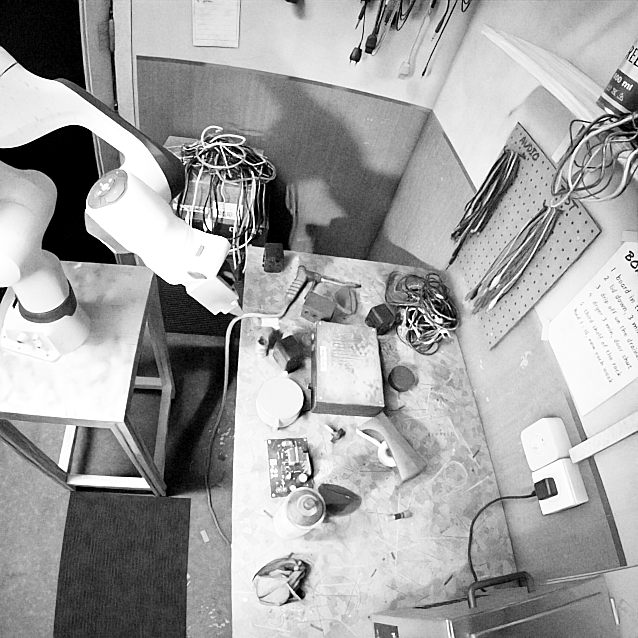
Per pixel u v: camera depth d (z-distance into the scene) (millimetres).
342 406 830
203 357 1781
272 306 1005
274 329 965
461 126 1160
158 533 1294
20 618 961
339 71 1234
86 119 471
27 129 408
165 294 1578
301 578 628
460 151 1162
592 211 670
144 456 994
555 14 737
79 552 1165
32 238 579
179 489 1415
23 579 1042
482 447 917
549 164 764
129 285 979
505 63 935
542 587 536
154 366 1686
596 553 571
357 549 709
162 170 562
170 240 532
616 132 375
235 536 668
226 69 1184
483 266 989
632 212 582
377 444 833
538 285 788
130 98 1205
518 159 866
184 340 1805
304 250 1906
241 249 1455
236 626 574
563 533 653
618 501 554
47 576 1080
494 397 923
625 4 548
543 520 710
